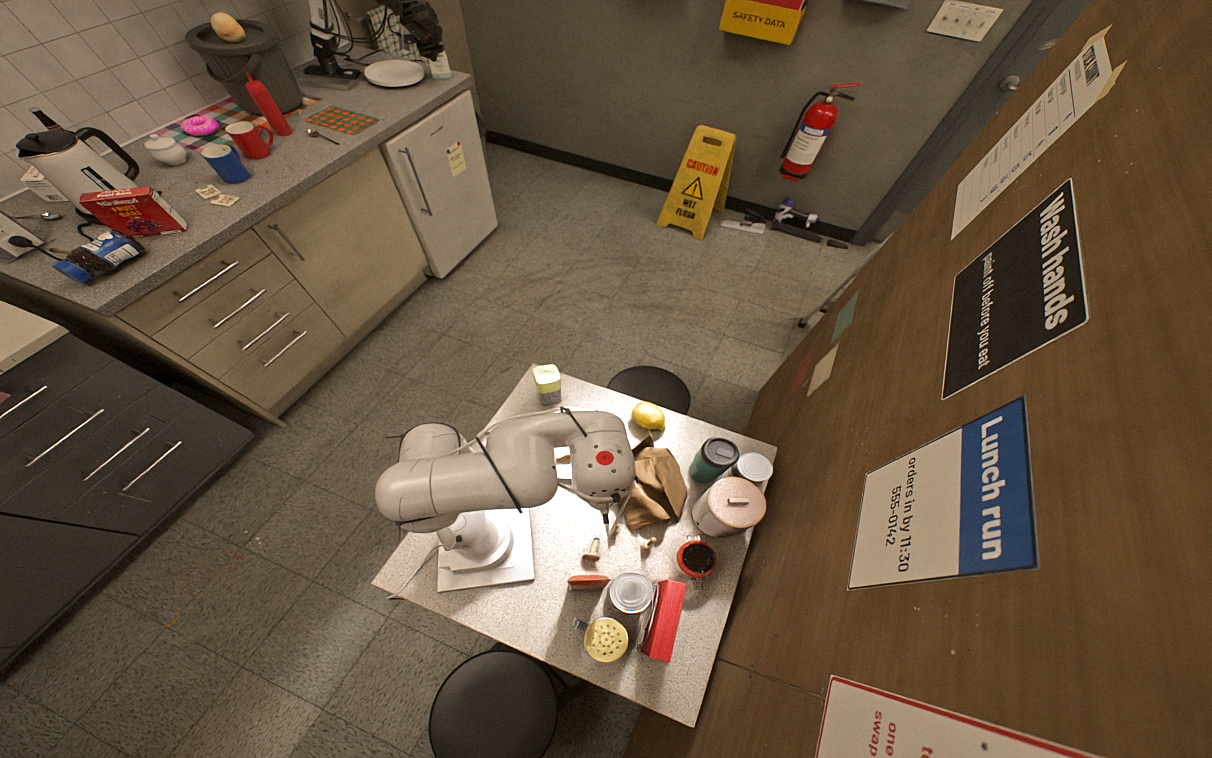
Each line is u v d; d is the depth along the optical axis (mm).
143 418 1377
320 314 1797
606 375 2137
